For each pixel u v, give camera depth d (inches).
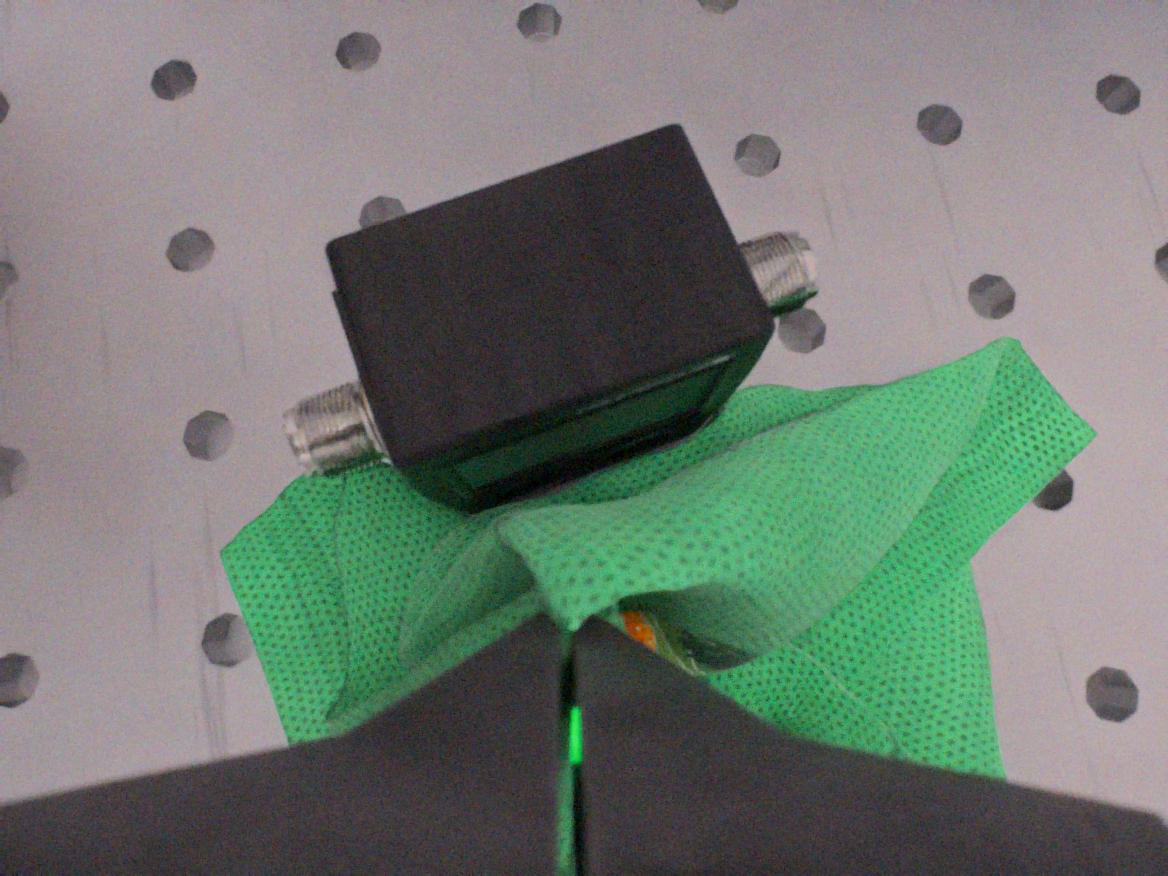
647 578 3.83
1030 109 8.66
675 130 5.12
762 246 5.80
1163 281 8.28
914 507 6.05
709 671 6.13
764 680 6.77
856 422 5.98
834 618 7.06
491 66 8.73
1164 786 7.32
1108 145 8.58
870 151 8.56
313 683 7.37
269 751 2.36
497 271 4.92
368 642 7.34
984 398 6.82
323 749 2.37
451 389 4.77
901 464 5.88
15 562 7.67
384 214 8.80
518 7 8.88
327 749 2.37
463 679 3.03
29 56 8.73
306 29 8.81
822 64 8.76
